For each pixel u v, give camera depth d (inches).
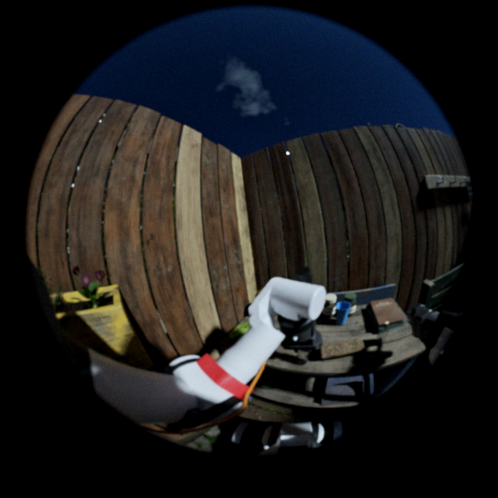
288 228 28.01
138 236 11.15
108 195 7.84
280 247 29.03
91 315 2.18
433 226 8.17
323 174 23.41
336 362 8.13
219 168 25.33
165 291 12.96
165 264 13.83
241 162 33.77
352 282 20.58
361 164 18.59
